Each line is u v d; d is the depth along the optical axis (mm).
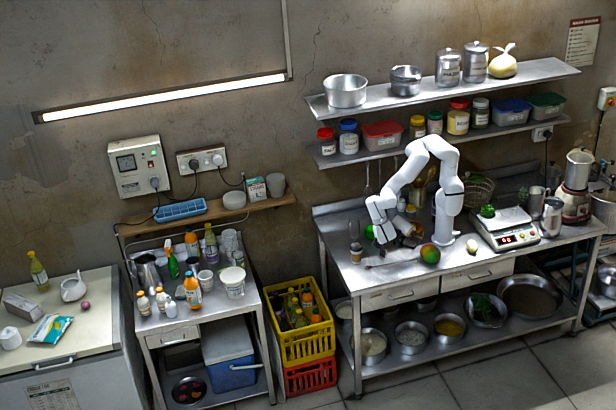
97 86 2787
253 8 2810
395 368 3373
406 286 3050
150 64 2807
